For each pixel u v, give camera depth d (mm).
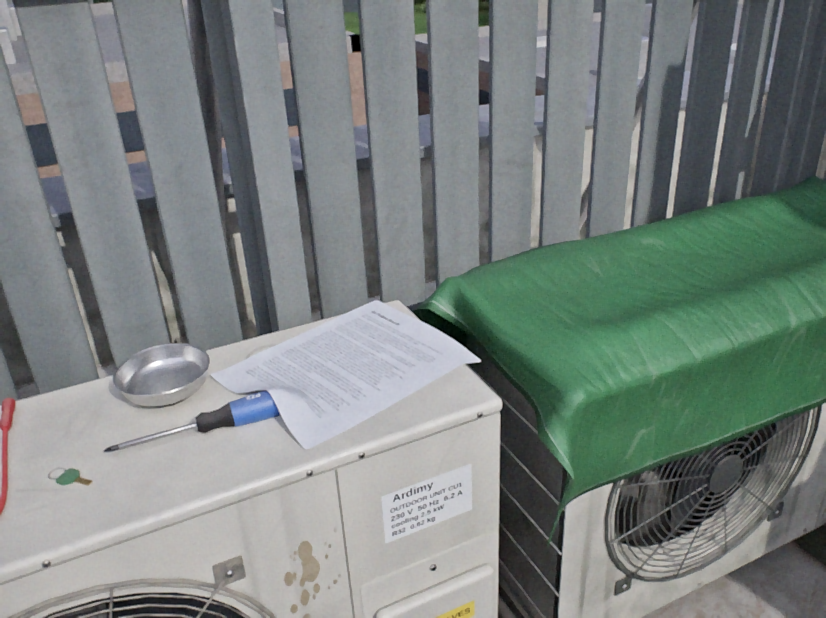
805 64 1553
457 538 951
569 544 1066
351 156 1250
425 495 891
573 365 915
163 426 859
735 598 1390
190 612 881
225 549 789
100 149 1071
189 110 1104
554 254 1201
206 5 1055
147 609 881
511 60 1309
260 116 1063
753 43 1546
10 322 2046
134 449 824
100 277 1147
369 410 868
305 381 926
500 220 1444
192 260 1201
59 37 991
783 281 1064
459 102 1298
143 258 1165
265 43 1024
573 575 1103
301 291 1210
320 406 876
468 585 965
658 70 1464
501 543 1273
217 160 1572
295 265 1186
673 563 1234
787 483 1279
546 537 1102
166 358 950
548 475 1059
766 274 1101
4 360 1137
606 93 1431
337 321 1057
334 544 858
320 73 1168
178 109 1096
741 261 1169
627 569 1153
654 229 1256
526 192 1444
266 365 963
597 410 914
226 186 2126
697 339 969
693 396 1003
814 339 1067
